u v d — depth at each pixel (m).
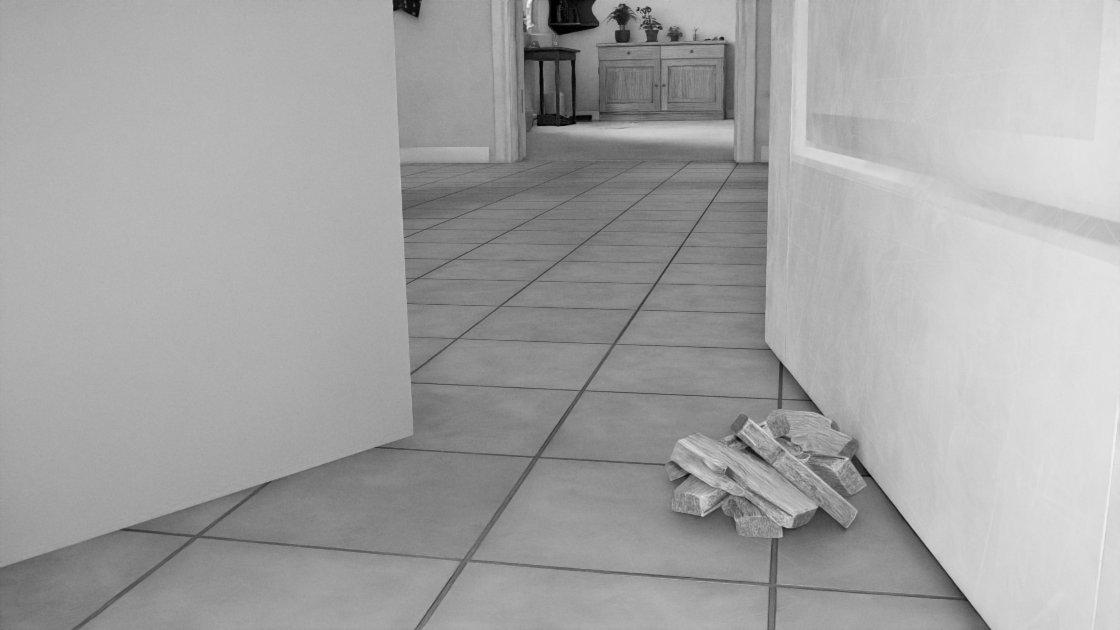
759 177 3.519
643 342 1.259
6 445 0.670
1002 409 0.545
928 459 0.662
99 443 0.717
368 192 0.862
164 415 0.751
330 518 0.752
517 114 4.497
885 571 0.653
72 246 0.686
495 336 1.304
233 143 0.764
